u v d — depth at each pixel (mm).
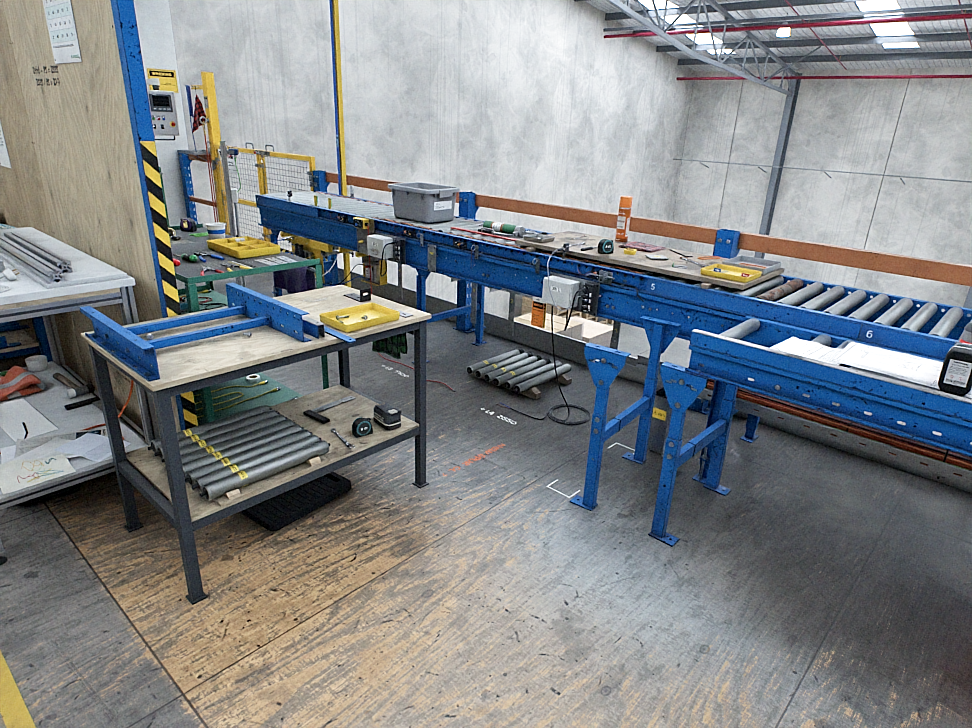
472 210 4267
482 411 3348
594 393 3629
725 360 2055
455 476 2733
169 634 1855
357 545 2271
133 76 1949
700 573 2202
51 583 2032
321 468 2214
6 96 2909
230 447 2178
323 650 1823
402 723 1614
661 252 3069
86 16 2045
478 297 4214
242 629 1884
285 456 2136
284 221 4682
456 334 4516
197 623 1899
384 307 2346
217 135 6410
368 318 2292
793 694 1745
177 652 1796
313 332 2082
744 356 1984
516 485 2685
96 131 2246
